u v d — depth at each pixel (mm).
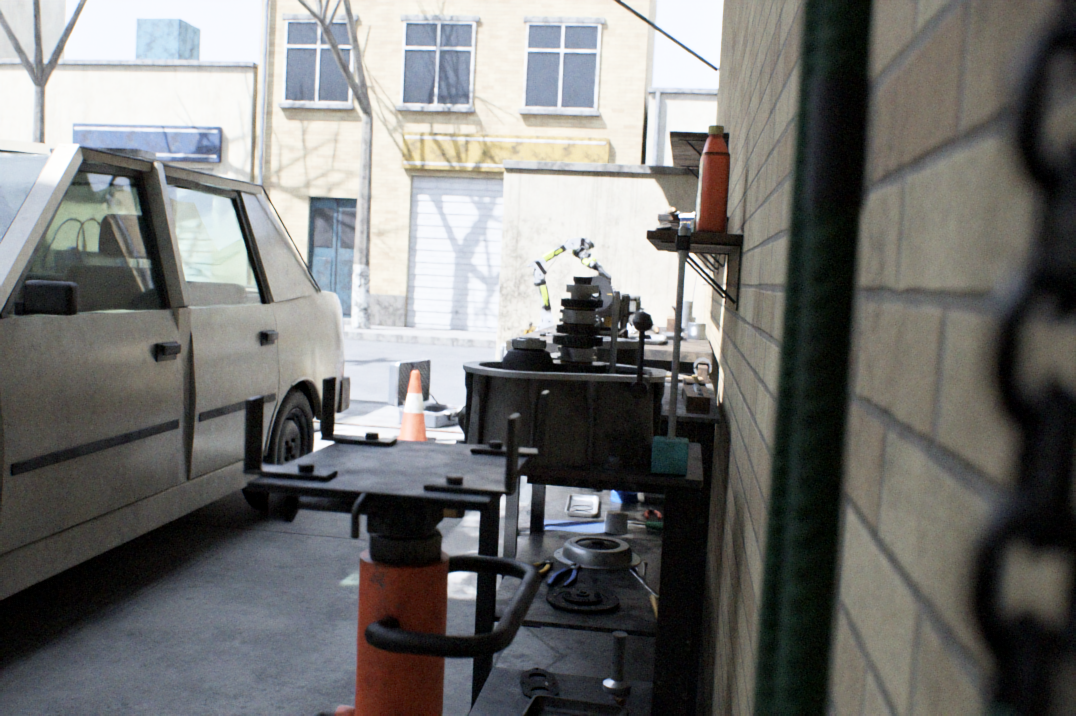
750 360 1740
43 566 2720
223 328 3720
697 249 2755
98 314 2947
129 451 3090
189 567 3593
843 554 675
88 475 2881
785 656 336
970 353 405
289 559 3761
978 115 413
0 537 2517
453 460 1059
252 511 4451
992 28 399
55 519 2745
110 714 2402
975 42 423
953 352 431
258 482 907
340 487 902
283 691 2594
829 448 332
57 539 2777
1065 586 154
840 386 333
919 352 494
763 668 431
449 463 1041
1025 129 149
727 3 5054
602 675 2813
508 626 935
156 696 2518
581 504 3733
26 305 2536
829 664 334
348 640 2977
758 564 1324
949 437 429
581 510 3631
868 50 331
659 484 1628
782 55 1438
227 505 4534
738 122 2855
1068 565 154
